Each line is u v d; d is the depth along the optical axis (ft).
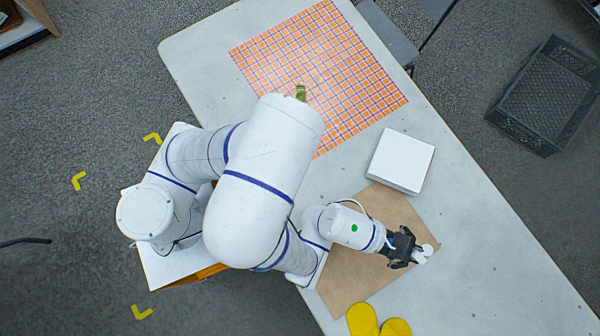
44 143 6.871
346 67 4.572
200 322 6.040
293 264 2.594
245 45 4.665
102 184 6.661
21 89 7.169
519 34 7.496
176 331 6.004
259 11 4.805
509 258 3.967
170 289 6.178
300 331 6.003
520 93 7.129
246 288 6.182
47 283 6.204
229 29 4.733
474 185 4.183
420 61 7.331
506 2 7.702
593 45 7.427
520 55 7.366
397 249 3.141
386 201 4.118
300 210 4.107
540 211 6.528
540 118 6.980
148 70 7.279
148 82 7.208
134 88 7.174
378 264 3.936
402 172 4.037
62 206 6.554
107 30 7.524
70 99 7.112
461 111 7.042
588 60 7.335
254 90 4.496
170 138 3.437
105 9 7.659
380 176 4.021
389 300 3.853
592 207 6.547
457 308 3.832
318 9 4.810
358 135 4.345
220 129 2.424
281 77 4.545
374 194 4.140
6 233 6.427
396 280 3.907
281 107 1.833
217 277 6.230
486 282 3.901
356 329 3.763
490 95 7.132
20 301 6.128
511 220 4.076
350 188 4.174
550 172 6.719
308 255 2.929
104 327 6.021
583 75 7.118
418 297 3.861
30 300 6.132
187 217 3.719
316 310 3.827
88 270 6.261
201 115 4.413
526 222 6.476
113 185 6.656
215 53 4.639
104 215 6.511
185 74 4.560
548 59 7.318
